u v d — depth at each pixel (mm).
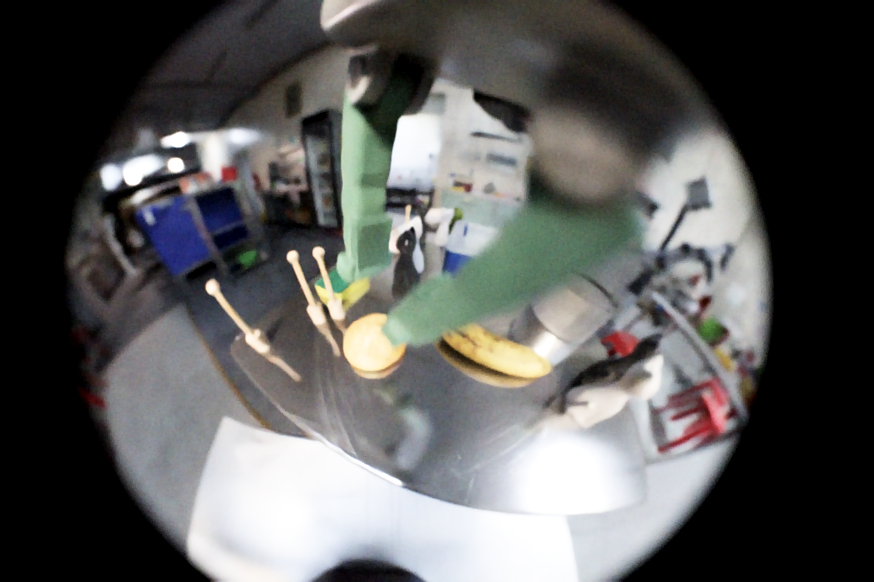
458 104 1294
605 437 93
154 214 485
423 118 3259
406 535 86
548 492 69
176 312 814
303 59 1055
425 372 169
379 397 142
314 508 94
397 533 87
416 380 161
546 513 55
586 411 103
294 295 243
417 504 117
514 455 101
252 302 1121
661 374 688
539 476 82
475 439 115
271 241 2216
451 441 114
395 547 73
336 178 1839
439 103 2478
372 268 92
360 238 71
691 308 300
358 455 99
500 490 78
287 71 1184
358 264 82
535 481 79
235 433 131
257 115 1778
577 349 197
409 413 133
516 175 1594
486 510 67
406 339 71
